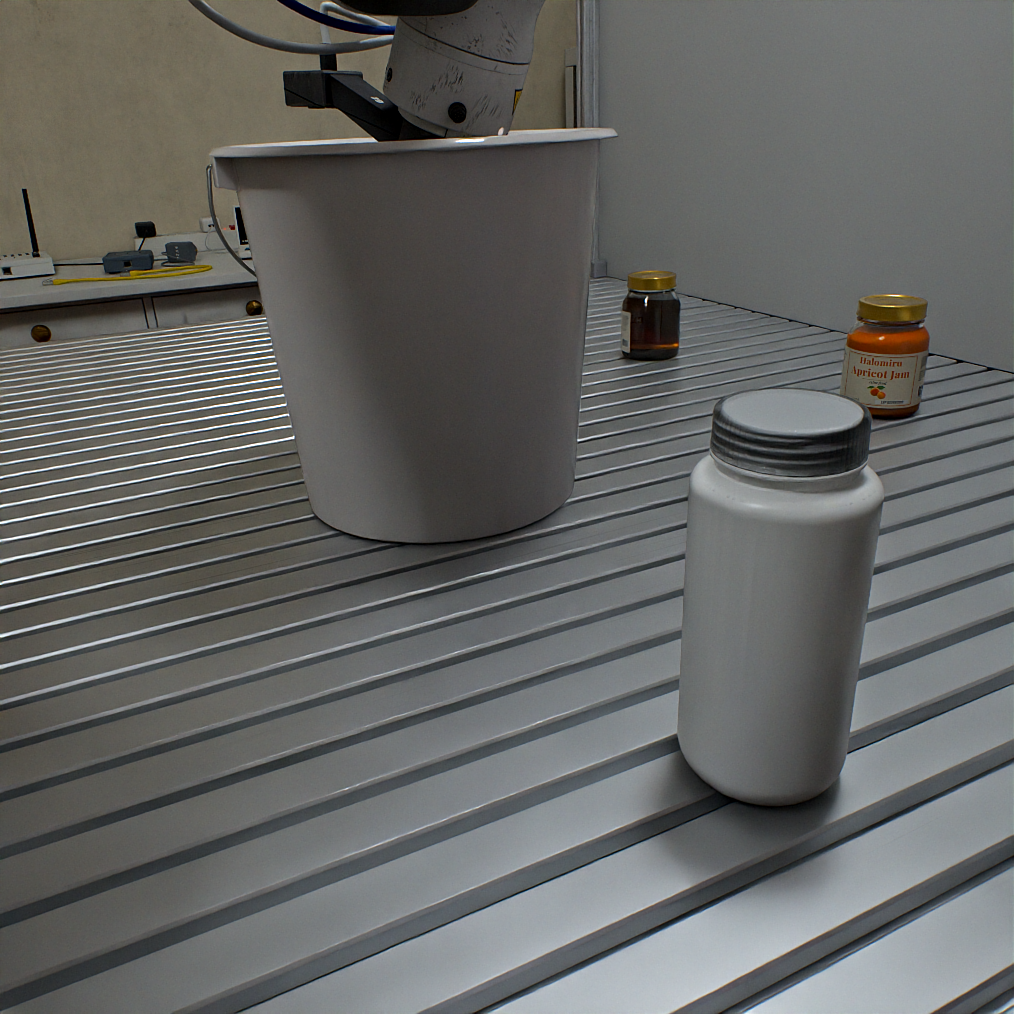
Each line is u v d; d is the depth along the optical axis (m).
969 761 0.391
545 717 0.432
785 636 0.328
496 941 0.315
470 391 0.565
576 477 0.722
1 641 0.529
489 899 0.342
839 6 1.036
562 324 0.589
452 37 0.518
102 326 1.697
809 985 0.294
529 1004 0.292
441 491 0.595
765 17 1.143
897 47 0.979
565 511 0.658
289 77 0.625
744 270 1.281
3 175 1.949
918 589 0.530
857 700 0.434
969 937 0.308
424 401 0.564
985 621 0.497
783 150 1.164
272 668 0.485
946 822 0.358
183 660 0.502
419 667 0.480
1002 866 0.351
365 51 2.159
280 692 0.461
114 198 2.052
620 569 0.572
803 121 1.122
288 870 0.350
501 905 0.330
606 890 0.334
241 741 0.426
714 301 1.358
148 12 1.950
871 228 1.062
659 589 0.544
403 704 0.447
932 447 0.746
